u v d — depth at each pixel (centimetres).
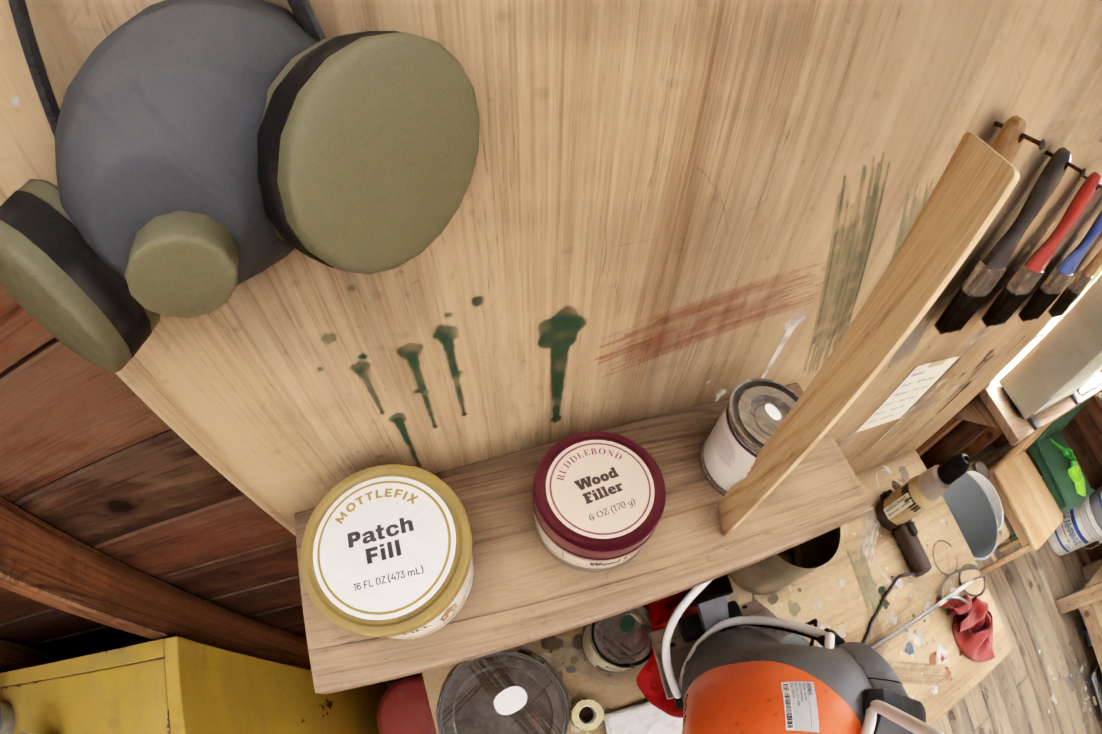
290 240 11.2
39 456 28.4
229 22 6.7
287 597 77.9
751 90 14.9
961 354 49.0
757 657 27.1
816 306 31.2
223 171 8.4
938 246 11.3
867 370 16.7
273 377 22.5
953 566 78.6
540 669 54.9
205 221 8.9
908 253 13.0
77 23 5.0
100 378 26.1
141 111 6.3
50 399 24.8
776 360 37.0
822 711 20.8
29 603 47.7
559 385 31.6
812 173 19.7
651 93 14.7
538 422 35.1
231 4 6.6
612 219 20.5
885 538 82.2
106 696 48.6
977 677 66.8
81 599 38.9
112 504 38.8
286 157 8.5
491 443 35.6
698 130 16.7
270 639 86.8
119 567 47.7
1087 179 18.1
